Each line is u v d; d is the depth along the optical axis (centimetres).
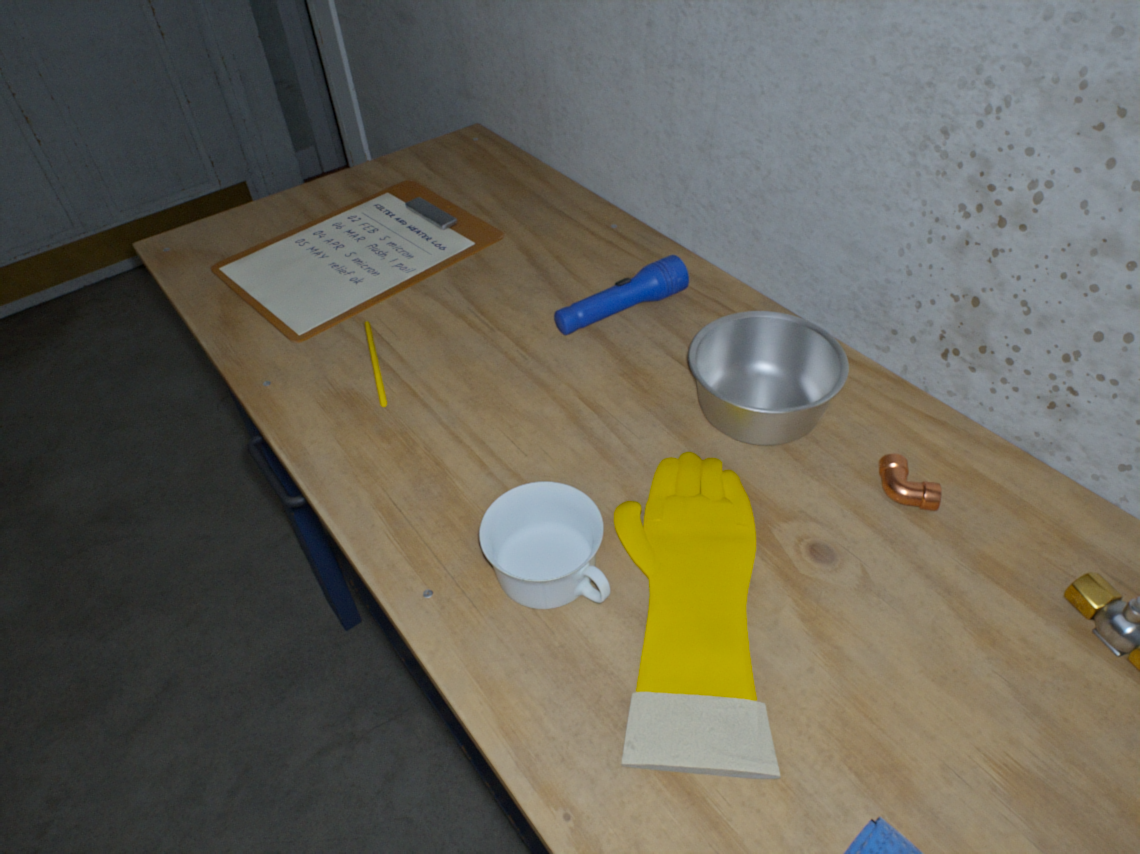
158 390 222.9
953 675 60.3
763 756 55.7
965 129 66.7
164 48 238.9
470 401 84.1
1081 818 52.9
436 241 106.0
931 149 70.0
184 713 154.7
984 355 75.1
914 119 70.0
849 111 74.9
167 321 245.8
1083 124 59.4
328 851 135.9
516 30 112.2
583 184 116.2
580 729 58.5
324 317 95.0
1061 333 68.1
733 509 70.9
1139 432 66.6
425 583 68.1
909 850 50.2
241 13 249.5
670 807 54.4
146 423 213.5
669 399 83.1
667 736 56.8
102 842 138.6
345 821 139.2
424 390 85.7
